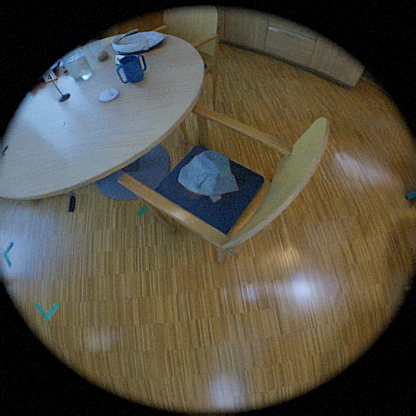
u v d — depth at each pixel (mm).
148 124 626
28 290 1103
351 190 1279
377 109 1595
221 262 1034
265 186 807
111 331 1011
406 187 1269
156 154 1444
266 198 651
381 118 1547
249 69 1843
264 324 1000
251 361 930
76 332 1007
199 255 1160
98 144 605
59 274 1144
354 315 981
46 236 1247
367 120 1533
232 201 757
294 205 1255
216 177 735
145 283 1110
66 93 730
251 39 1804
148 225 1247
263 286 1077
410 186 1271
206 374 914
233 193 770
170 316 1037
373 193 1262
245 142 1468
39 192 547
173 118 631
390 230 1155
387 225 1169
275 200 475
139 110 656
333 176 1326
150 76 736
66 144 616
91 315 1046
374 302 996
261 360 929
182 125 1293
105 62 817
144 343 984
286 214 1234
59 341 982
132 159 587
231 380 896
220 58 1946
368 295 1016
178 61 771
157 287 1100
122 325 1023
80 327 1019
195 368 928
